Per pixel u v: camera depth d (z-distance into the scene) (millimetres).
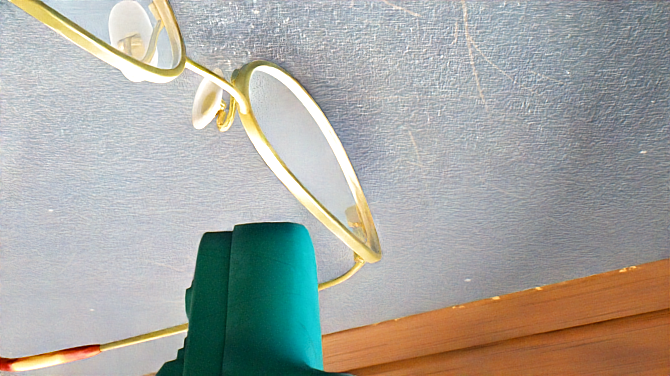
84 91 189
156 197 222
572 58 169
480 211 217
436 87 179
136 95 188
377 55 172
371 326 278
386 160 202
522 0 157
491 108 183
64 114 196
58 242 246
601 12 158
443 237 228
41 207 231
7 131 203
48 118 198
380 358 297
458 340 280
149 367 321
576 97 178
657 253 227
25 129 202
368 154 200
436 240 230
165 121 195
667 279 237
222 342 87
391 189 211
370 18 164
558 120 185
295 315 90
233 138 199
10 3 168
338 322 276
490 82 176
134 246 245
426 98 182
